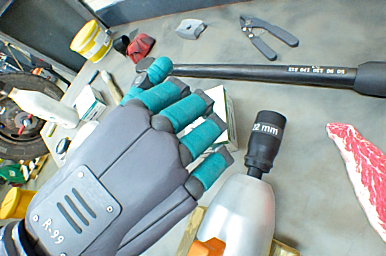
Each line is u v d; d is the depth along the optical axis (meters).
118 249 0.094
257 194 0.172
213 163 0.116
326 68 0.220
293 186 0.213
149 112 0.110
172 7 0.541
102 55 0.716
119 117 0.103
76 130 0.576
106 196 0.091
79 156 0.100
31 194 2.078
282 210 0.209
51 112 0.518
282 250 0.166
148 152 0.097
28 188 2.730
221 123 0.132
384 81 0.180
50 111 0.515
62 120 0.547
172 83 0.137
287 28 0.315
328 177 0.199
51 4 0.813
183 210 0.098
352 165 0.184
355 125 0.205
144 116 0.105
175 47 0.475
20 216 1.956
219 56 0.374
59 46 0.886
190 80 0.389
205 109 0.135
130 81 0.521
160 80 0.144
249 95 0.299
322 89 0.242
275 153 0.198
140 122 0.103
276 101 0.270
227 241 0.157
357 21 0.254
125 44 0.643
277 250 0.174
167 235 0.269
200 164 0.117
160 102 0.123
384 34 0.227
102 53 0.712
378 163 0.172
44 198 0.092
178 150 0.101
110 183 0.093
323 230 0.181
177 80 0.142
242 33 0.369
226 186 0.191
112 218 0.089
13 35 0.748
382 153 0.174
